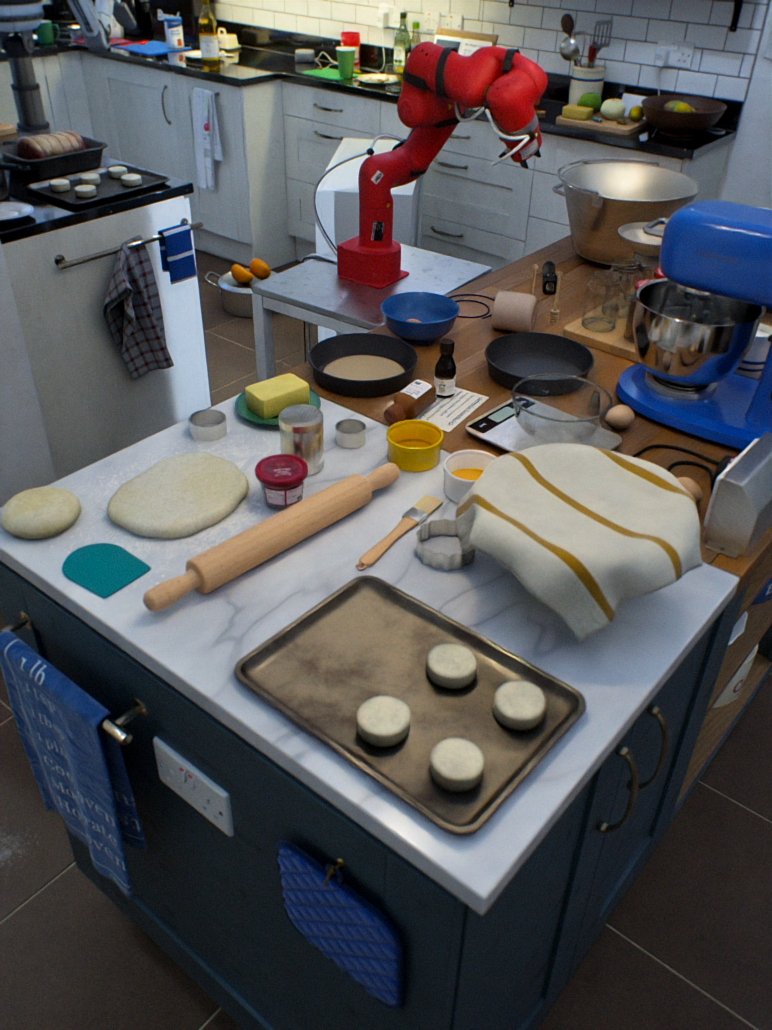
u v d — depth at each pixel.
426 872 0.890
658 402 1.566
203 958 1.514
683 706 1.478
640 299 1.590
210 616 1.149
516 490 1.175
